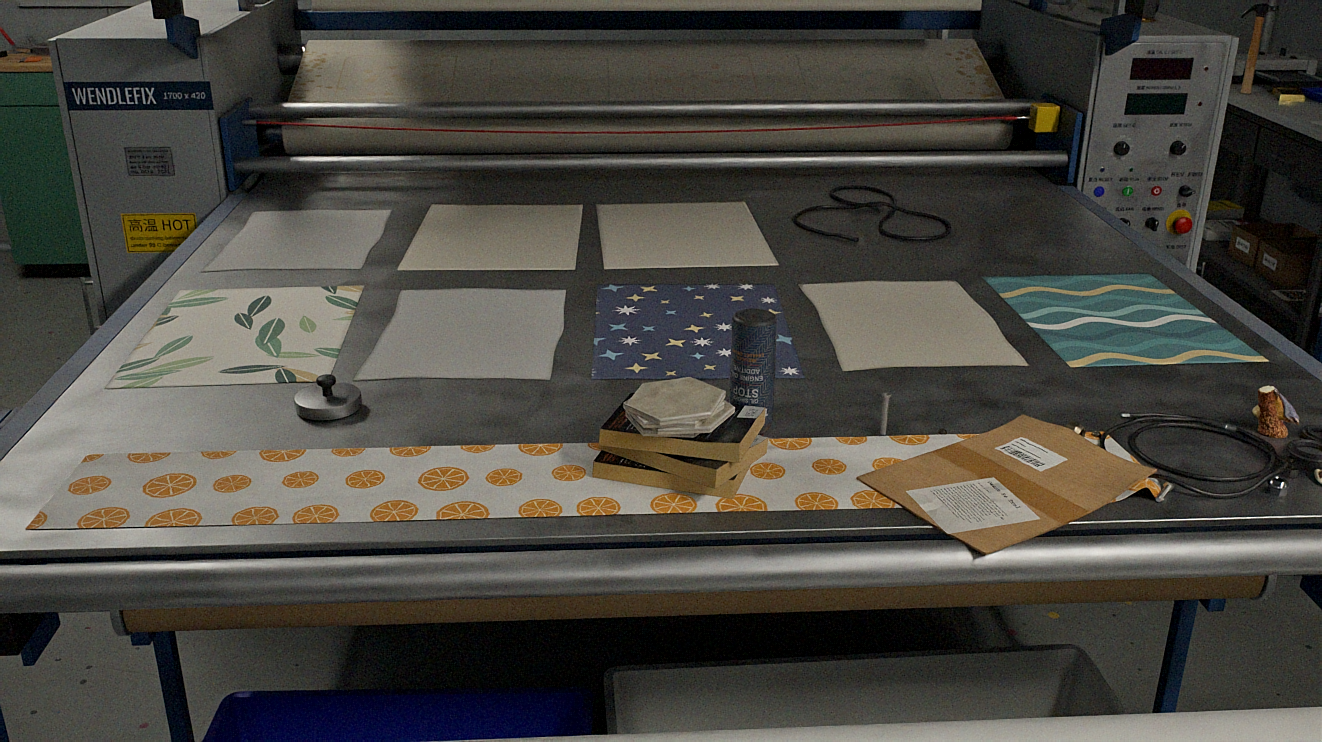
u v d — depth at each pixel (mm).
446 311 2023
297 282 2151
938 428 1639
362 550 1428
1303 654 2751
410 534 1381
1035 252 2339
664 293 2111
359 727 2183
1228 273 4674
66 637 2774
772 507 1440
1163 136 2761
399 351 1865
